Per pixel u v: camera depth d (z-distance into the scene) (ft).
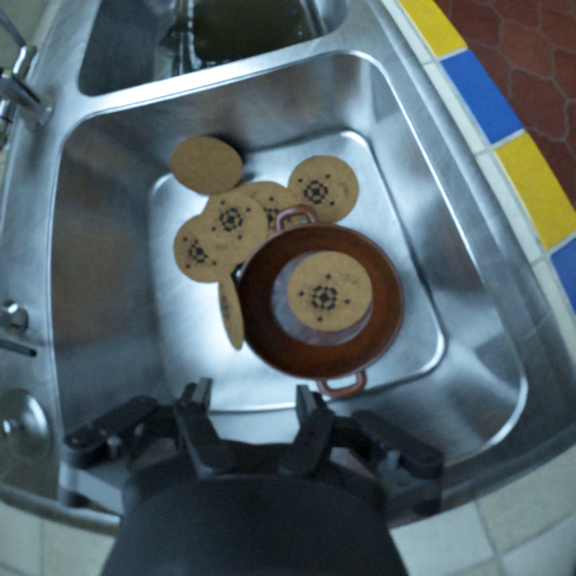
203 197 1.274
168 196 1.283
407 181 0.946
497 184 0.671
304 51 1.090
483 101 0.851
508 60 4.040
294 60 1.068
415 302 0.845
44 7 1.546
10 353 0.323
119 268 0.859
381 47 1.053
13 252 0.588
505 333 0.392
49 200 0.743
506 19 4.570
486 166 0.713
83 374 0.396
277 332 0.795
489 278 0.501
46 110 0.983
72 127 0.958
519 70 3.883
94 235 0.843
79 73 1.166
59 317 0.488
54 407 0.239
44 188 0.774
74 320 0.527
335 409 0.519
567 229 0.526
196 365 0.708
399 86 0.935
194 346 0.773
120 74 1.488
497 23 4.545
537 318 0.386
